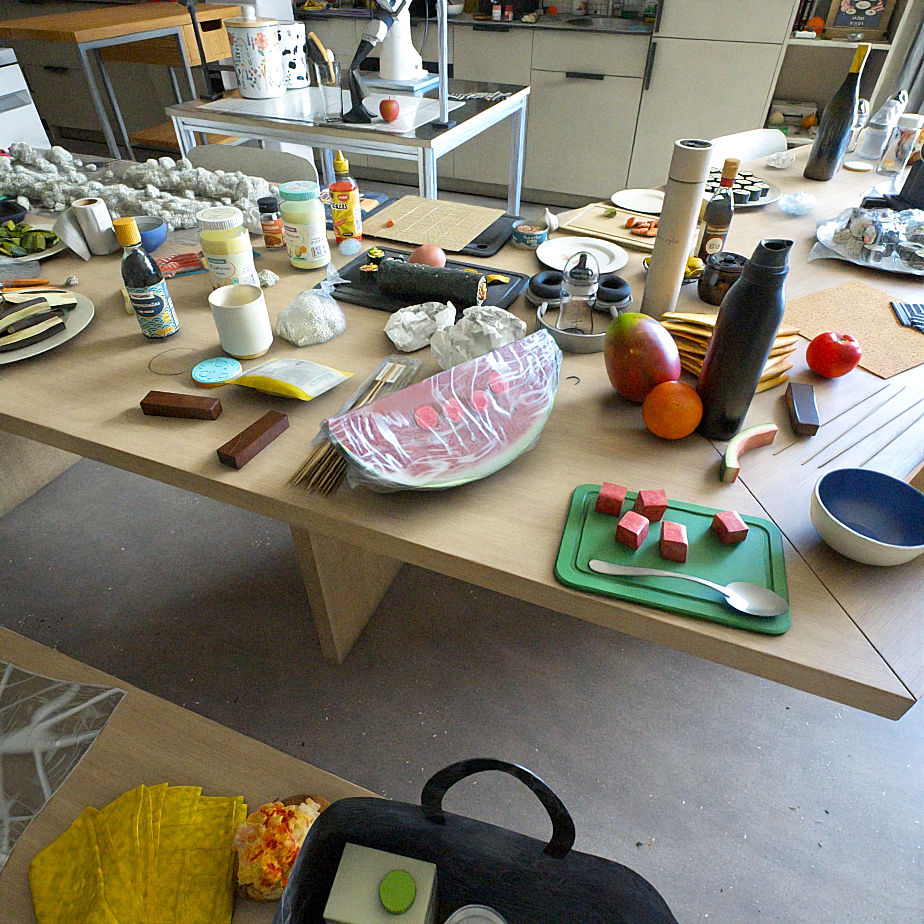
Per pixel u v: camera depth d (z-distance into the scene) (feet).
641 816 3.918
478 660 4.740
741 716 4.418
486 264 4.201
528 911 2.138
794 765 4.163
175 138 10.132
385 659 4.741
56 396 3.003
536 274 3.769
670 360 2.765
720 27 9.545
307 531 3.687
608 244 4.347
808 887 3.635
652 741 4.278
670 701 4.500
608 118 10.874
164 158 5.684
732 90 9.969
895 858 3.751
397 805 1.766
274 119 6.690
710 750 4.234
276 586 5.254
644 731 4.331
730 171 3.811
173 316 3.365
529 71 10.888
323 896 1.956
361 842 1.976
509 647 4.827
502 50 10.845
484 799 3.988
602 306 3.623
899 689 1.878
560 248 4.340
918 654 1.969
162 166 5.461
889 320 3.623
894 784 4.075
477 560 2.247
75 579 5.296
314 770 2.678
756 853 3.766
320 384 2.912
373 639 4.872
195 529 5.741
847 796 4.016
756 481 2.577
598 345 3.313
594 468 2.632
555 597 2.192
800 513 2.439
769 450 2.730
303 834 2.280
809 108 10.529
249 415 2.898
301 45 7.611
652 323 2.757
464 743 4.259
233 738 2.781
